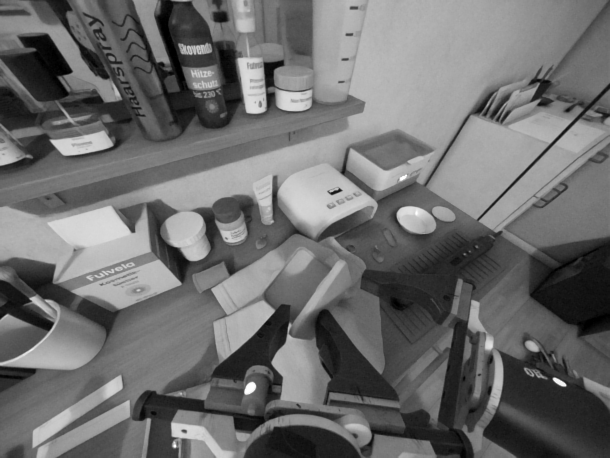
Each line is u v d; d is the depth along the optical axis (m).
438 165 1.063
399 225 0.507
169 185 0.403
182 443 0.214
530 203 0.803
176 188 0.414
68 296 0.377
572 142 0.716
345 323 0.333
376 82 0.501
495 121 0.809
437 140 0.872
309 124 0.338
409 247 0.465
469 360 0.160
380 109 0.570
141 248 0.306
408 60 0.508
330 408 0.100
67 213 0.344
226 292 0.376
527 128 0.779
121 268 0.304
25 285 0.234
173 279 0.374
